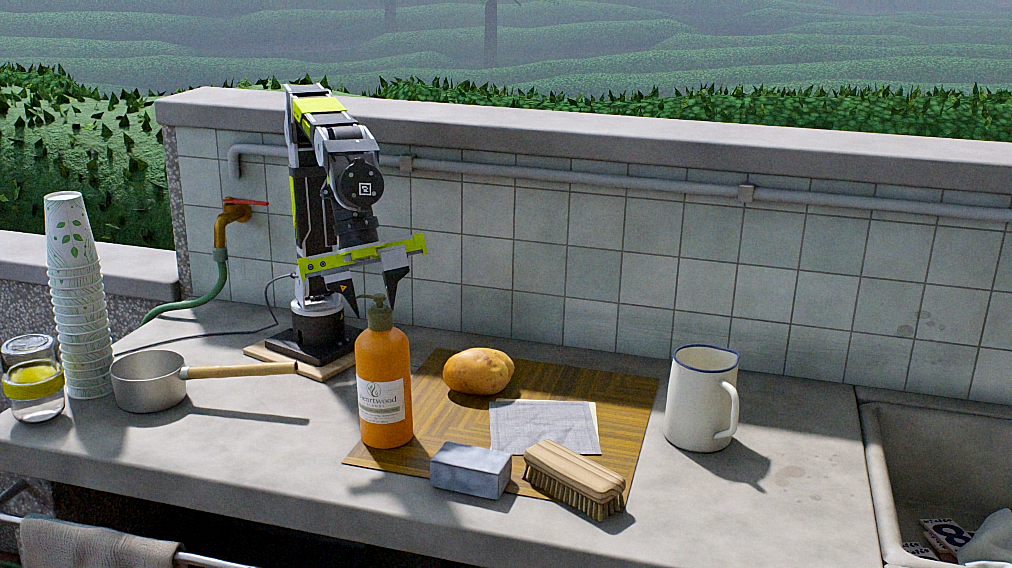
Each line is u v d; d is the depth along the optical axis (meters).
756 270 1.595
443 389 1.569
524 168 1.630
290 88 1.541
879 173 1.476
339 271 1.343
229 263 1.890
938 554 1.452
